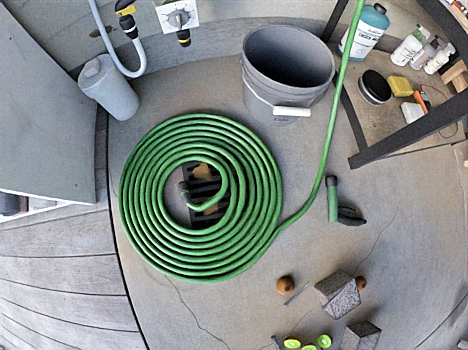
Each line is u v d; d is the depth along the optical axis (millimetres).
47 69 315
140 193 562
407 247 559
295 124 620
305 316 525
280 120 564
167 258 534
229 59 659
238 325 520
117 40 419
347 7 403
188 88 636
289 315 526
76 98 480
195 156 573
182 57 619
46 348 430
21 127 252
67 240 540
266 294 538
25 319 448
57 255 529
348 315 522
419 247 558
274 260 555
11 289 470
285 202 581
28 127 276
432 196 592
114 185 581
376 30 370
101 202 566
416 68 550
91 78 394
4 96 180
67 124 440
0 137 187
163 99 629
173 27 325
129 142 604
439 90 557
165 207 563
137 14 361
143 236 542
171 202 576
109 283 525
